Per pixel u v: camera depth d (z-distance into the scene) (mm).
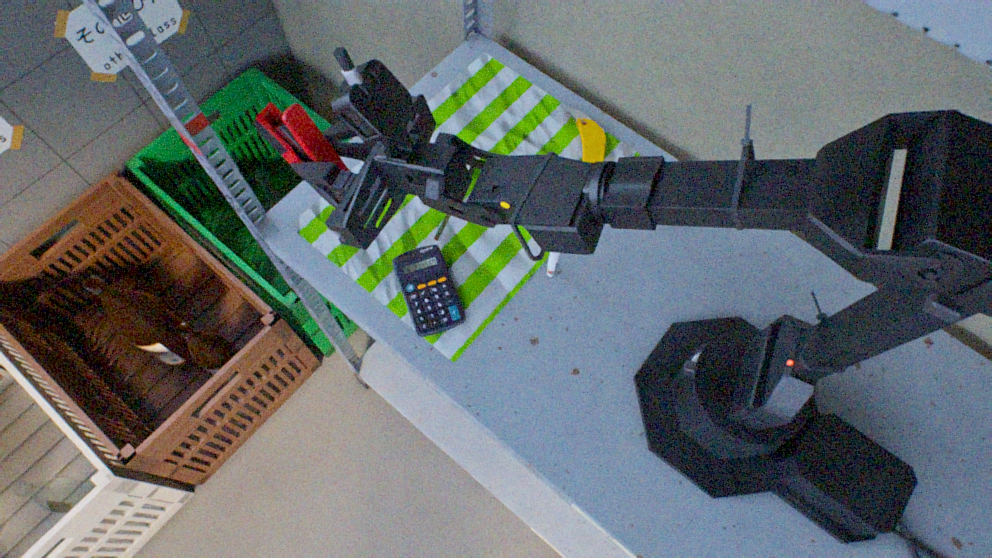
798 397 542
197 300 1580
